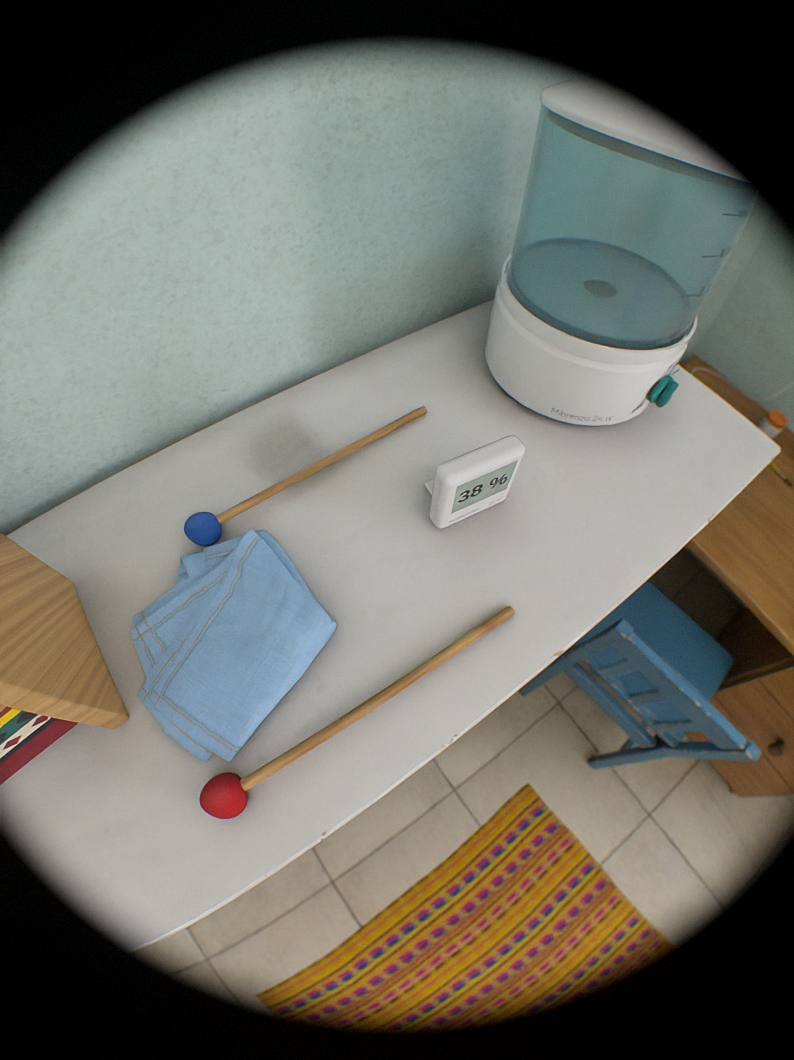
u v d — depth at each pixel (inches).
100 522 12.85
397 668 10.88
